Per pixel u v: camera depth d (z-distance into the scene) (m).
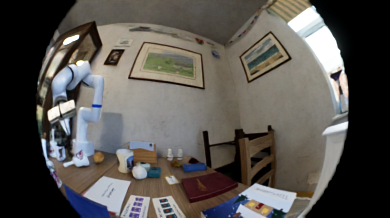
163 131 0.649
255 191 0.118
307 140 0.265
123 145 0.499
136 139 0.553
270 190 0.097
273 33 0.496
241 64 1.010
